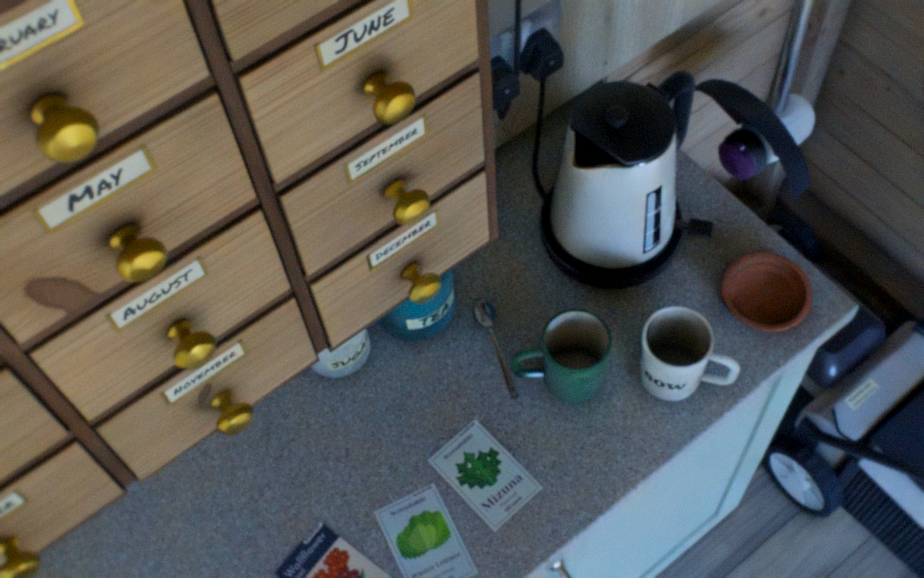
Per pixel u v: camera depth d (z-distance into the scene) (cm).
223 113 67.7
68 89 58.6
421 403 126.0
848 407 192.5
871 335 198.3
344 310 94.7
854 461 187.8
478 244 102.6
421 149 85.1
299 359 95.5
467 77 82.7
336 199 82.2
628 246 127.4
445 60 79.0
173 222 71.8
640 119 118.0
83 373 76.7
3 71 55.1
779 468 206.1
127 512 120.5
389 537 117.8
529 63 122.8
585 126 118.2
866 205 227.0
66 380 76.0
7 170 59.7
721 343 128.7
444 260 100.4
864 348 197.6
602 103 119.4
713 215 138.1
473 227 99.6
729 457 162.2
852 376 197.9
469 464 121.8
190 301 79.1
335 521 119.1
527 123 144.3
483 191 96.2
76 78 58.4
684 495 159.6
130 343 77.9
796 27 144.8
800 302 129.8
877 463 178.9
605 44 143.3
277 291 85.7
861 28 198.8
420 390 126.9
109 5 56.6
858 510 200.8
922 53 190.1
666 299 132.0
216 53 64.4
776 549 204.0
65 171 63.4
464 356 129.0
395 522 118.6
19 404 74.5
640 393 125.7
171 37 60.8
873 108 208.4
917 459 185.8
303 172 77.9
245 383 92.3
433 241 96.5
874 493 188.6
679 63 179.7
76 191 64.1
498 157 144.0
